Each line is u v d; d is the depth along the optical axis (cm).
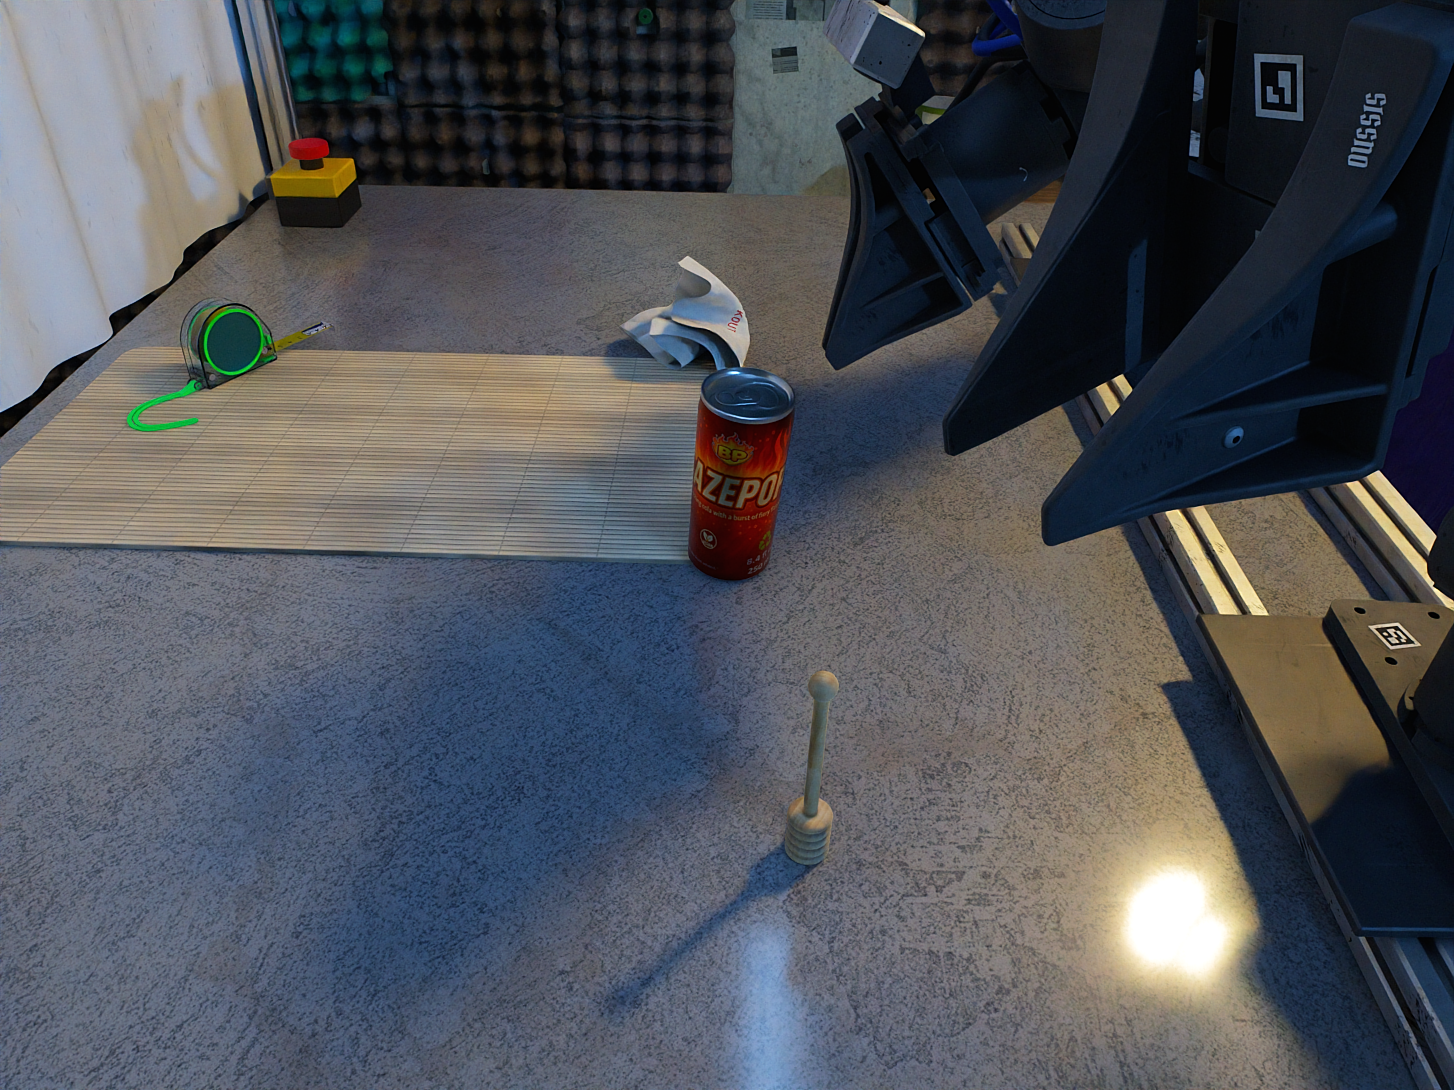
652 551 65.8
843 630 60.7
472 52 177.8
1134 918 45.6
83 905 44.8
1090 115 25.7
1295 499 72.9
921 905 46.0
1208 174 26.2
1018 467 75.4
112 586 62.4
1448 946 41.2
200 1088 38.7
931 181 52.8
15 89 76.5
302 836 48.1
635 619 61.0
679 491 71.3
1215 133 25.9
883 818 49.8
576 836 48.6
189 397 80.5
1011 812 50.2
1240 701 51.8
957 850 48.4
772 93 181.5
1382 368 22.7
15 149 77.7
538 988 42.4
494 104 181.0
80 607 60.8
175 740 52.7
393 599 62.0
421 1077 39.3
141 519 67.4
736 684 56.9
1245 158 24.6
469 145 184.4
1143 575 65.5
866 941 44.5
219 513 68.1
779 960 43.7
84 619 59.9
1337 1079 39.9
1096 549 67.6
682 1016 41.6
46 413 78.8
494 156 187.5
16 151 77.8
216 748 52.3
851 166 52.3
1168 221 26.8
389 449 74.9
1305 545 68.4
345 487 70.9
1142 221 26.3
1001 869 47.6
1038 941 44.6
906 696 56.4
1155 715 55.6
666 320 83.7
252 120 116.3
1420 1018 39.5
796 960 43.7
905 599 63.1
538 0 171.8
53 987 41.7
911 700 56.2
